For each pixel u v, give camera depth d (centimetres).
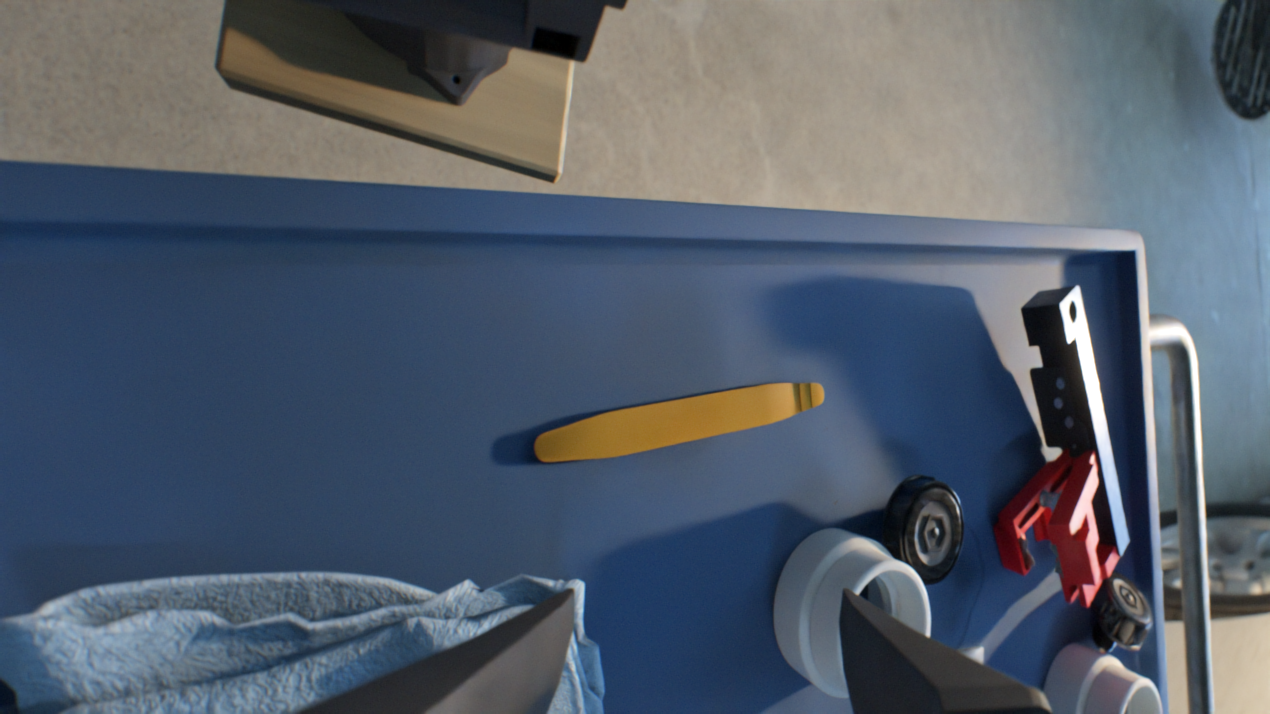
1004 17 152.3
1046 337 40.1
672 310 29.2
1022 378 43.3
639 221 26.4
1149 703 42.8
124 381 19.3
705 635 29.8
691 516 29.6
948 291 39.4
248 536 20.8
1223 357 213.2
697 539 29.7
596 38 97.6
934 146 138.2
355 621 20.1
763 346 31.9
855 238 32.8
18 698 16.4
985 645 40.7
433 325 23.9
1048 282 45.1
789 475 32.6
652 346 28.6
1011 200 152.5
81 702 16.9
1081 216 168.6
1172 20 197.9
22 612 18.1
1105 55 176.4
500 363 25.1
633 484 28.0
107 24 68.3
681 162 105.1
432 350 23.8
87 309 18.9
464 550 24.3
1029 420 43.6
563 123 25.4
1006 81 152.3
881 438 36.1
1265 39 195.1
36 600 18.2
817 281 33.8
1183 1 202.0
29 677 16.4
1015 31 154.5
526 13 15.2
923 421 38.0
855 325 35.2
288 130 76.6
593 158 97.0
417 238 23.0
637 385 28.2
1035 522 42.1
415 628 20.5
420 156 84.3
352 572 22.4
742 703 30.9
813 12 120.7
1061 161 164.1
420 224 22.0
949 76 141.3
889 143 130.9
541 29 18.2
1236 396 218.1
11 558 18.0
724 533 30.5
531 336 25.8
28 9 65.1
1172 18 197.9
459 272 24.4
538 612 16.0
